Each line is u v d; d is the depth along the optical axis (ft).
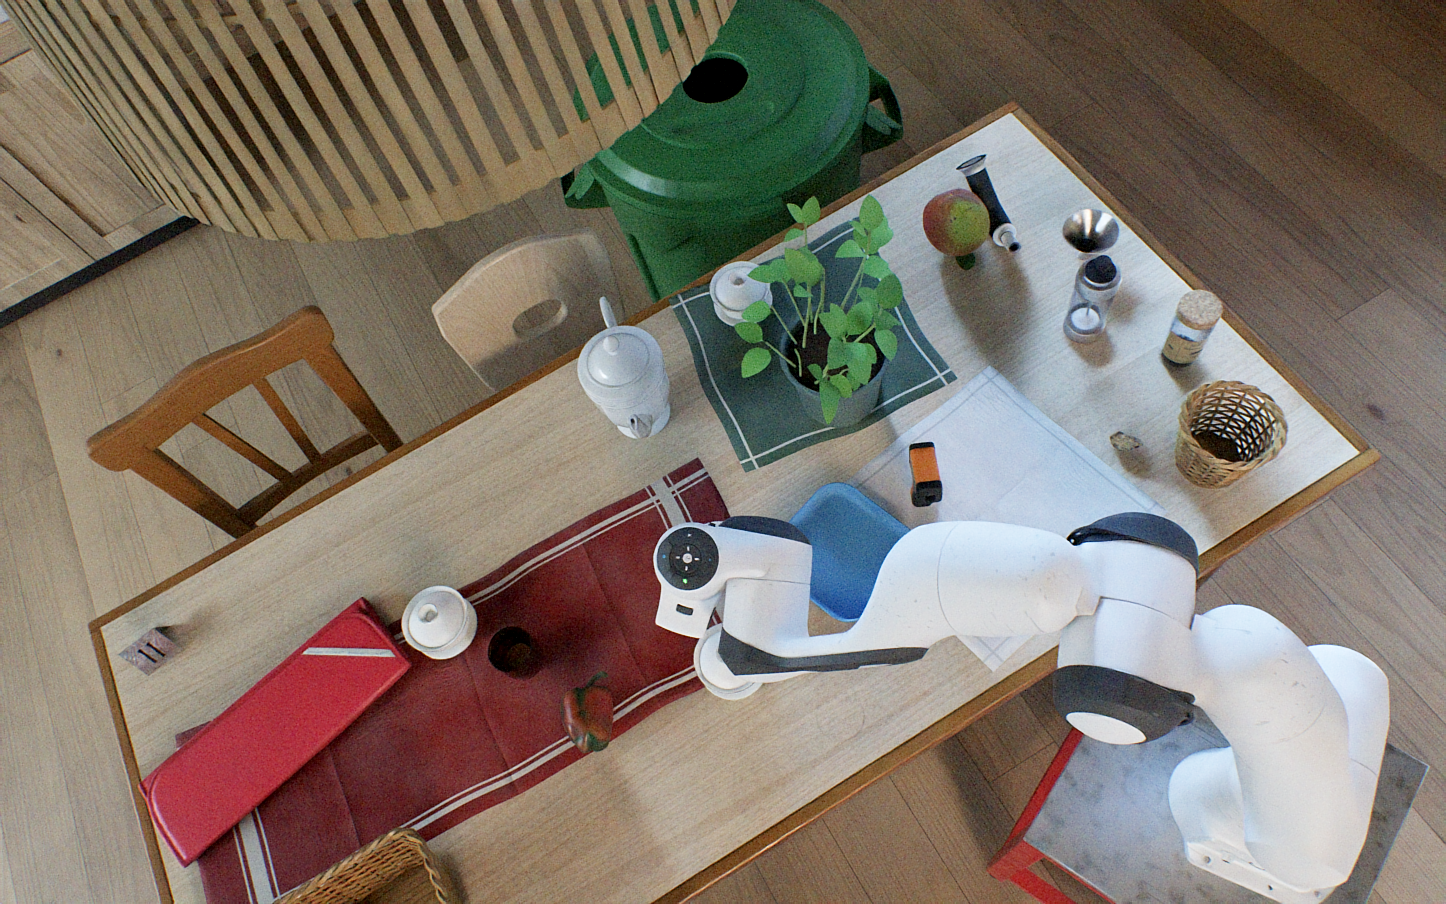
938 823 6.622
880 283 4.624
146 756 4.997
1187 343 4.833
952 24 9.613
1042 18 9.479
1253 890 4.351
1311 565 6.978
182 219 9.806
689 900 4.393
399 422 8.592
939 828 6.608
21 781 7.693
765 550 3.694
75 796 7.578
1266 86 8.768
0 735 7.884
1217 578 7.034
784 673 3.652
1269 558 7.040
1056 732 6.756
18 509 8.785
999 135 5.870
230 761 4.811
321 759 4.857
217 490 8.567
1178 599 3.000
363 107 1.542
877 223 4.571
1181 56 9.045
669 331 5.622
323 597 5.230
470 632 4.973
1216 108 8.746
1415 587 6.816
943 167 5.831
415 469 5.480
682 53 1.783
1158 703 2.883
